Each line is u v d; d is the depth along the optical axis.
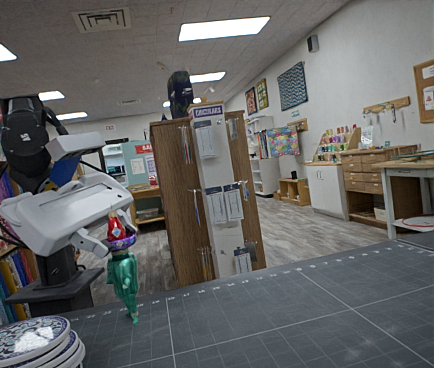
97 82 6.460
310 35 5.479
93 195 0.528
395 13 3.635
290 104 6.554
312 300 0.482
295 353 0.366
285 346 0.382
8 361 0.321
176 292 0.592
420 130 3.612
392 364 0.318
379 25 3.917
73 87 6.543
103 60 5.247
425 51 3.346
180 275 2.255
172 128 2.199
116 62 5.451
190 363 0.378
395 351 0.337
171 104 2.544
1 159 2.589
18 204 0.425
